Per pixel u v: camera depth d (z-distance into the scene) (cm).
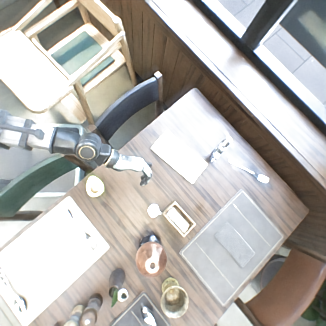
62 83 98.3
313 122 89.1
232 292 83.7
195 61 99.1
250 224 90.0
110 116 86.1
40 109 94.0
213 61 91.4
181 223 84.0
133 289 81.3
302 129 88.1
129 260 83.4
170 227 87.3
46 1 102.0
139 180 90.3
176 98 144.4
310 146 86.8
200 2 94.1
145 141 94.2
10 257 79.6
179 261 84.9
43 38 182.7
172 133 96.1
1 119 55.4
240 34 90.6
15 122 57.1
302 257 88.1
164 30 102.2
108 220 85.8
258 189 94.1
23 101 94.1
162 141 94.1
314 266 82.0
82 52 122.1
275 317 77.0
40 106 95.1
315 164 85.3
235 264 86.0
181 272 84.1
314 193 94.9
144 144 93.9
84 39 124.0
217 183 93.0
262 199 93.2
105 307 79.2
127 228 85.8
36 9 101.4
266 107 88.8
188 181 92.1
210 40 93.5
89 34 126.8
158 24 102.8
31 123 58.4
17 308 75.6
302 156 85.8
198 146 95.9
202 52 92.0
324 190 84.3
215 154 88.6
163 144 93.9
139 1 102.5
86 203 86.5
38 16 186.8
